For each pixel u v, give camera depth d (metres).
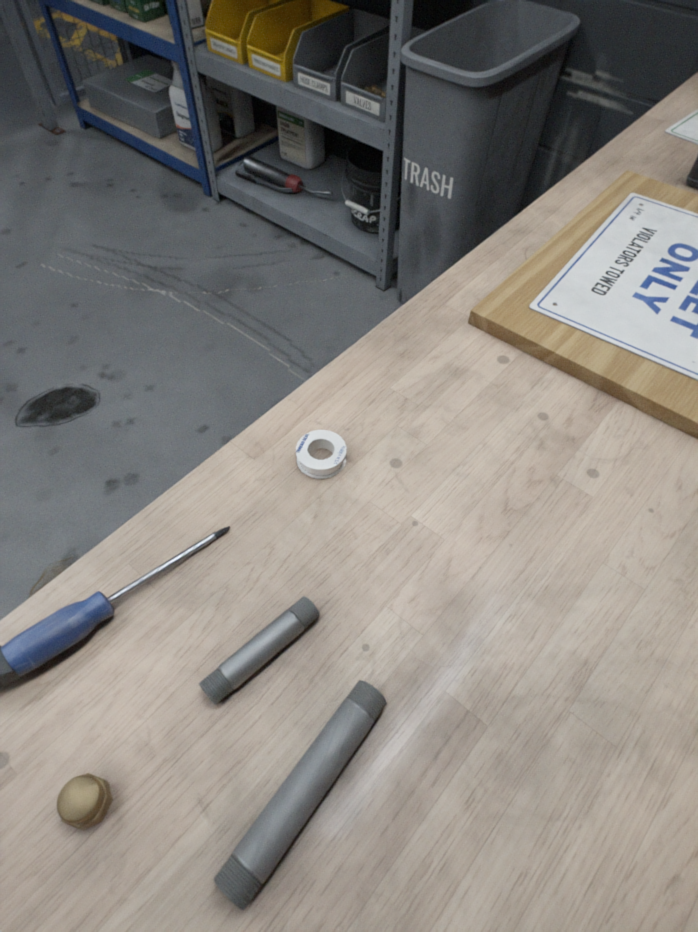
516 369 0.658
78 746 0.434
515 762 0.427
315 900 0.381
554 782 0.420
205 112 2.271
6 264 2.250
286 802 0.390
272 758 0.429
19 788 0.418
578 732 0.439
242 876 0.367
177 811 0.410
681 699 0.453
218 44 2.028
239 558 0.522
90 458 1.719
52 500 1.635
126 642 0.478
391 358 0.668
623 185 0.842
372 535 0.535
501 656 0.472
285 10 1.986
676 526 0.541
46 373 1.918
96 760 0.428
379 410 0.623
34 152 2.735
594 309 0.684
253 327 2.049
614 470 0.578
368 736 0.437
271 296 2.146
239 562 0.520
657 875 0.389
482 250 0.786
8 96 3.059
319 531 0.538
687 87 1.064
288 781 0.400
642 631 0.484
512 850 0.397
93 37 3.506
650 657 0.472
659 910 0.379
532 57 1.516
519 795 0.415
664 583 0.509
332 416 0.618
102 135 2.831
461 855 0.395
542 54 1.545
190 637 0.480
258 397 1.859
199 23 2.189
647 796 0.415
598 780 0.421
